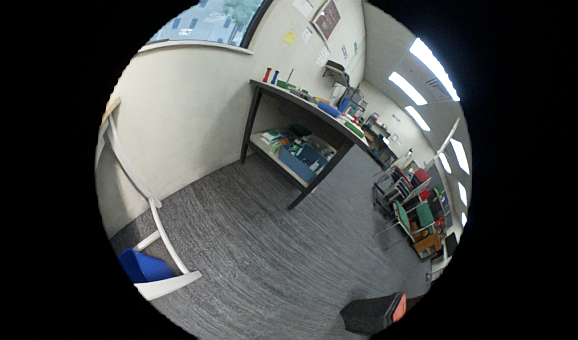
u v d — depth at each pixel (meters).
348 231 0.961
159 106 0.236
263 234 0.700
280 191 1.016
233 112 0.656
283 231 0.767
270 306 0.341
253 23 0.233
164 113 0.281
